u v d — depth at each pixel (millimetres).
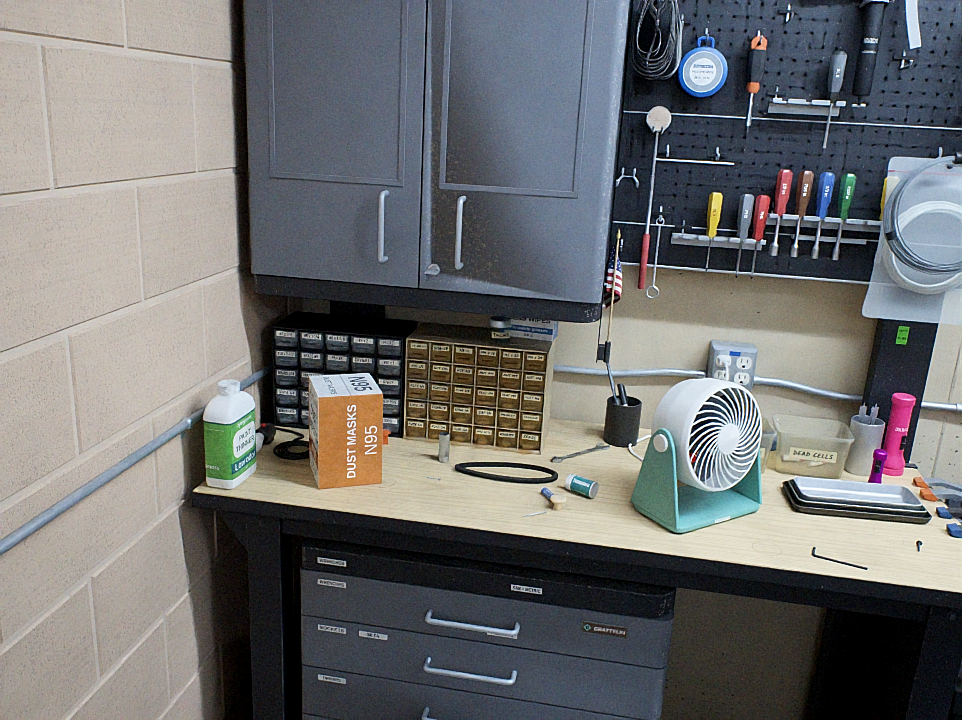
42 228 1161
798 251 1791
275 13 1590
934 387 1929
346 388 1629
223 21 1599
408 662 1649
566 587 1544
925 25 1664
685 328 1991
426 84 1577
